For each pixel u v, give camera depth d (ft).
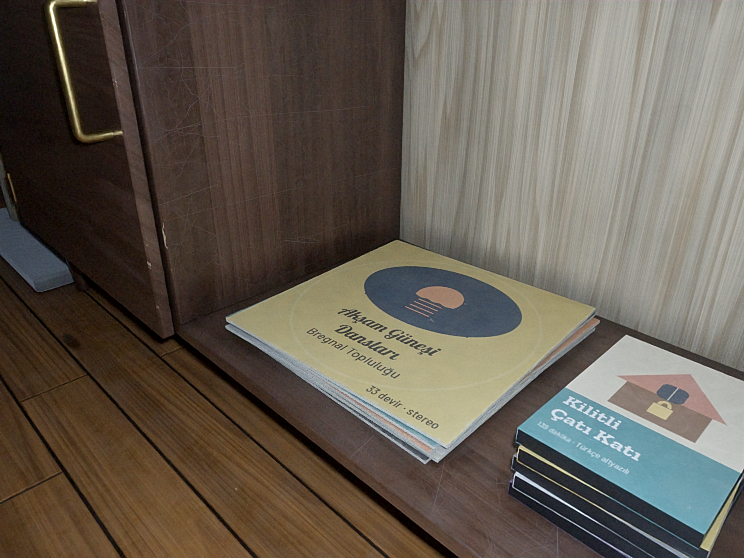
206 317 2.376
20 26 2.343
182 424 2.564
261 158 2.324
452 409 1.752
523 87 2.324
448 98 2.603
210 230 2.267
